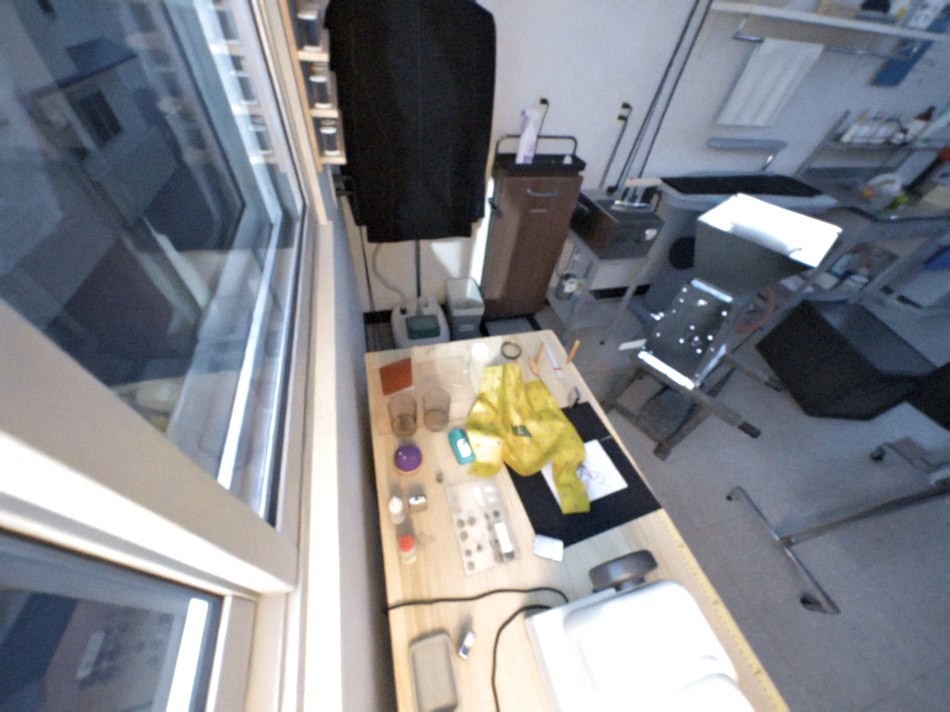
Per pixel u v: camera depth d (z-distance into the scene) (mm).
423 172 1292
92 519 140
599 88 1522
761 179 1845
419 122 1162
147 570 193
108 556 168
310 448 425
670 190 1651
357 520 620
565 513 726
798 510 1583
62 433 115
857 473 1749
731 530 1492
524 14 1270
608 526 716
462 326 1949
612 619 385
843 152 2165
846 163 2240
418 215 1406
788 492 1641
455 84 1111
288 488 337
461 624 583
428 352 1010
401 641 561
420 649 552
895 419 2029
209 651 243
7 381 101
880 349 1788
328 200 947
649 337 1511
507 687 535
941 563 1478
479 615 594
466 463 779
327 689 293
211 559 206
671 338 1438
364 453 928
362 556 617
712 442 1798
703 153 1904
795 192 1748
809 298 2448
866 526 1561
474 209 1459
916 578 1426
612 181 1883
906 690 1173
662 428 1732
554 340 1097
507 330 2255
